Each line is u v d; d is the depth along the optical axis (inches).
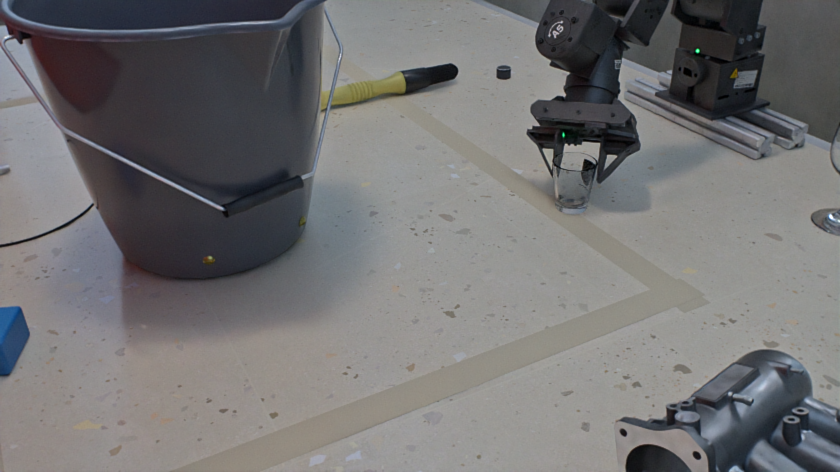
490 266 32.98
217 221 30.24
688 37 43.08
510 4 97.44
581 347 28.34
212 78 26.79
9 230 36.29
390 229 35.74
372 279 32.31
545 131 36.93
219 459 24.06
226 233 30.76
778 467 20.71
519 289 31.51
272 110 28.86
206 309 30.73
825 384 26.45
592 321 29.61
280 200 31.47
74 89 27.18
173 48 25.77
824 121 64.19
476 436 24.70
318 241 34.96
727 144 42.44
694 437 19.46
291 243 33.81
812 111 64.90
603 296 31.00
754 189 38.39
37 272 33.21
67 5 32.61
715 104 42.94
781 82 66.75
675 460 22.62
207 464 23.90
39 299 31.52
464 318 29.94
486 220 36.28
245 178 29.62
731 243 34.19
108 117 27.36
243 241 31.39
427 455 24.06
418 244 34.58
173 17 35.81
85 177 30.44
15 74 54.87
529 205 37.42
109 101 26.93
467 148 43.03
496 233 35.27
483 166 41.09
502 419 25.32
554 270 32.63
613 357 27.83
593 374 27.09
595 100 35.78
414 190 38.95
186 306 30.93
